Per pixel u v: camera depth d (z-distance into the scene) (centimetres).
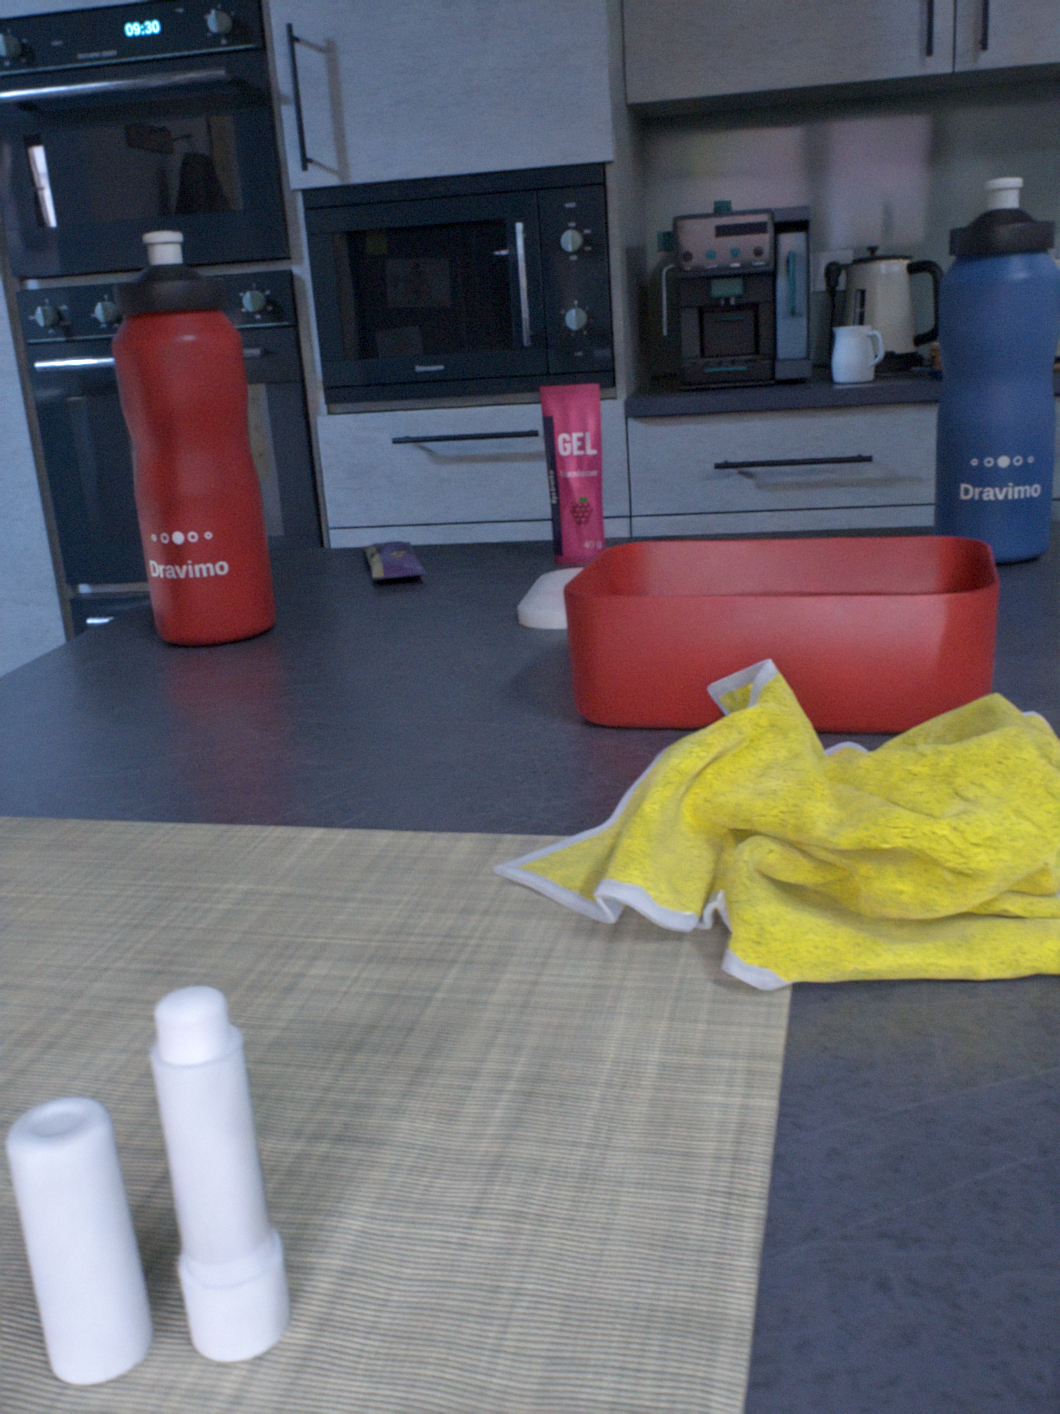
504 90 230.6
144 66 239.6
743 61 245.4
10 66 243.6
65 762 59.6
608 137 230.0
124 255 250.6
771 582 66.7
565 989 36.8
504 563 96.9
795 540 65.8
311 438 259.8
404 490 255.2
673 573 68.0
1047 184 273.7
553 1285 25.9
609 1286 25.8
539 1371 23.8
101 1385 24.2
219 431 75.4
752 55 244.8
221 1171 23.5
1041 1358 23.6
